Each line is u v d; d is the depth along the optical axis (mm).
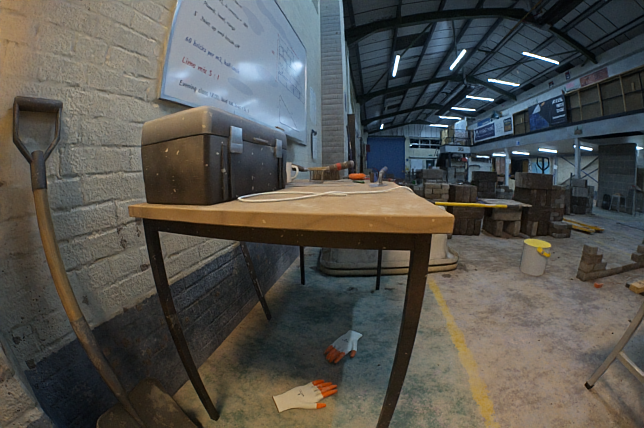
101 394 300
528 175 2239
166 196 389
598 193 4092
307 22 2204
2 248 156
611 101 2585
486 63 7944
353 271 1704
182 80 672
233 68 978
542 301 986
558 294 991
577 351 506
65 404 185
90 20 273
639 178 2713
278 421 543
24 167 211
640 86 1489
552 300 956
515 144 8146
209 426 474
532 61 5918
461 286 1406
